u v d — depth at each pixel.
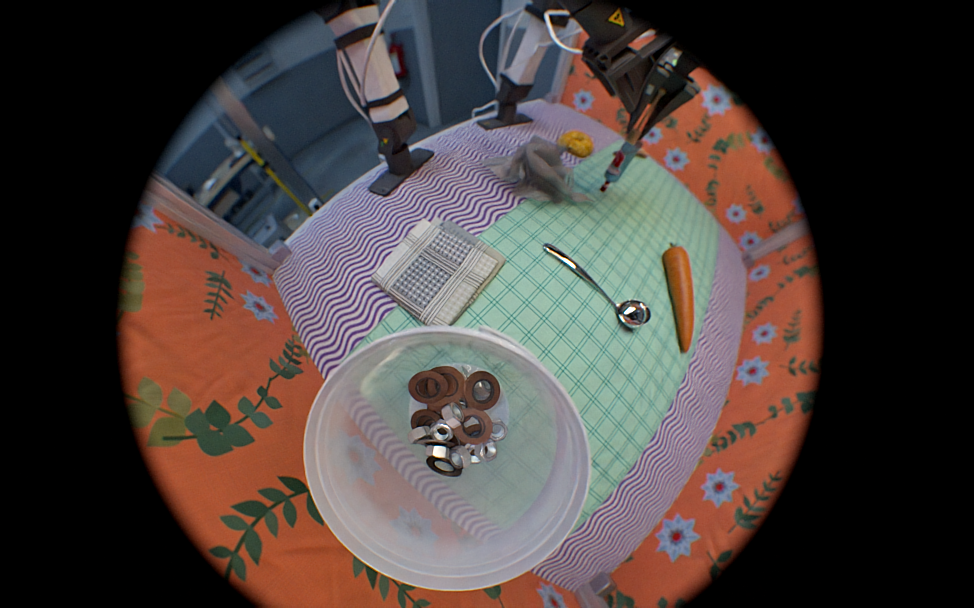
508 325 0.312
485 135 0.441
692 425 0.259
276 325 0.266
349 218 0.372
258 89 0.772
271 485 0.098
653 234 0.360
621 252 0.345
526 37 0.190
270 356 0.211
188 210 0.122
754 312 0.276
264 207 1.607
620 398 0.281
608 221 0.364
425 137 1.736
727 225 0.373
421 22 0.642
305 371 0.263
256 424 0.128
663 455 0.250
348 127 1.943
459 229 0.335
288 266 0.349
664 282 0.330
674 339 0.301
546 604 0.140
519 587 0.162
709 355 0.291
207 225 0.164
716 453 0.210
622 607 0.110
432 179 0.393
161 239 0.083
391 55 0.932
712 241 0.368
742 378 0.243
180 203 0.104
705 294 0.325
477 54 1.128
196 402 0.080
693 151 0.320
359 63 0.145
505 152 0.418
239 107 0.309
